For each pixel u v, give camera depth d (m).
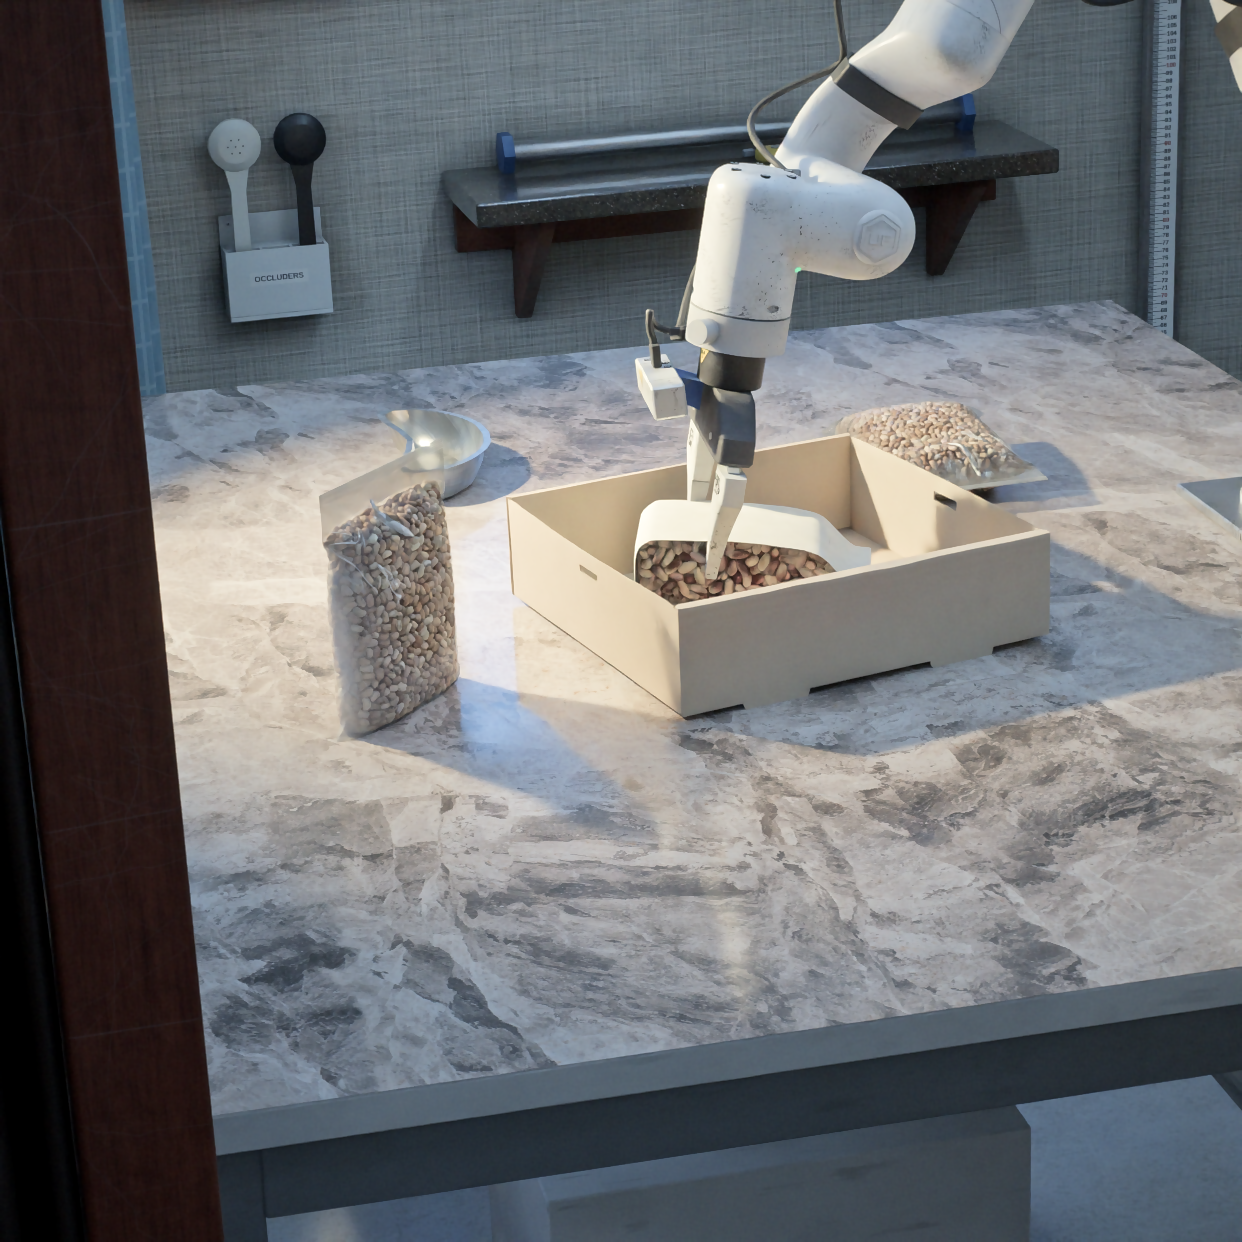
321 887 1.889
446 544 2.167
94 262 0.675
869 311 3.887
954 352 2.992
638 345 3.825
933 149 3.681
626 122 3.725
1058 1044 1.741
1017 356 2.969
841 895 1.848
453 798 2.011
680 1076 1.681
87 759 0.714
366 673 2.106
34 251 0.671
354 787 2.035
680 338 2.266
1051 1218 2.734
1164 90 3.855
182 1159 0.755
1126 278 3.960
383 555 2.093
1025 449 2.683
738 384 2.247
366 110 3.642
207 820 1.994
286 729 2.137
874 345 3.028
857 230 2.212
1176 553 2.408
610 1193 2.281
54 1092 0.749
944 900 1.835
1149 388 2.846
